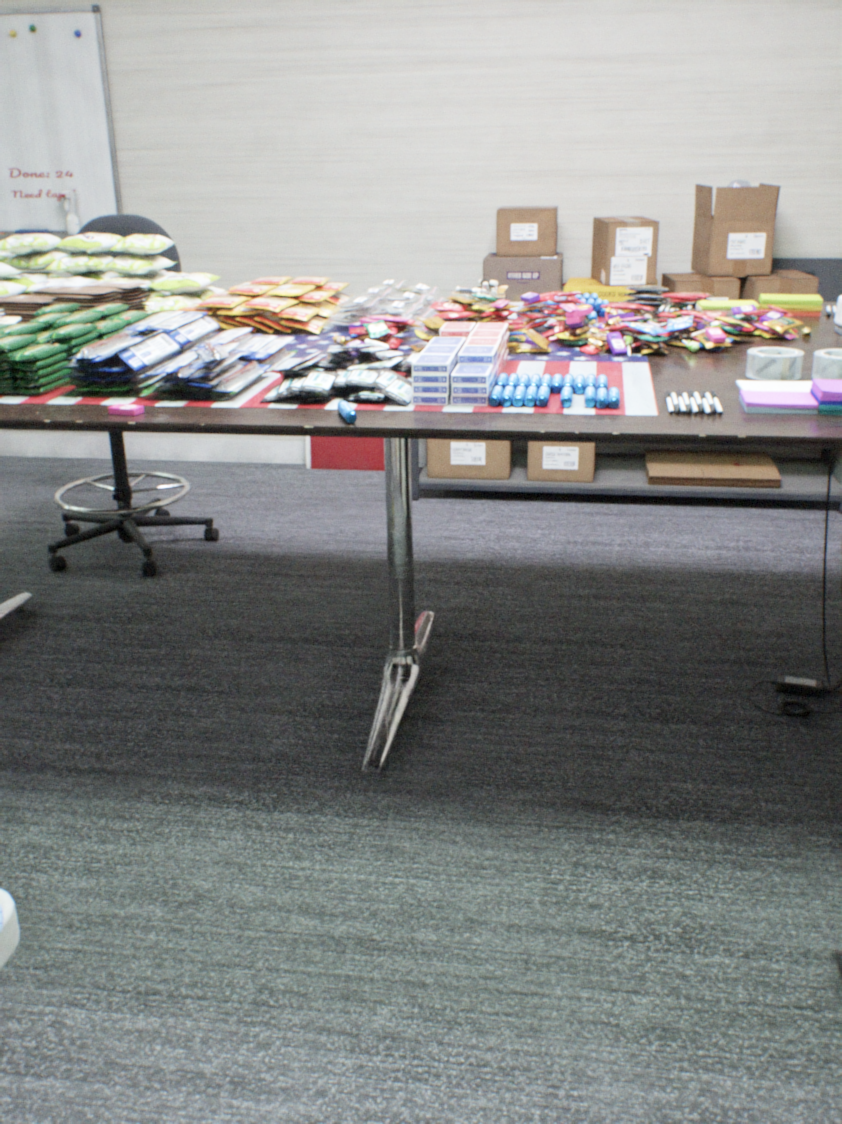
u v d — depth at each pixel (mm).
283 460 5008
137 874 2221
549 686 2947
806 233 4343
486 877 2194
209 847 2302
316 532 4125
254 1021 1847
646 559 3810
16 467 5015
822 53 4112
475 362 2076
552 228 4200
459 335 2340
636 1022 1831
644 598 3492
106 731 2761
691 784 2495
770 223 4077
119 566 3829
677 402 1978
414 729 2746
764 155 4265
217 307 2836
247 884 2186
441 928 2055
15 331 2272
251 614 3425
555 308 2719
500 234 4237
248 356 2317
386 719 2666
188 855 2277
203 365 2057
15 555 3947
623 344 2444
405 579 2782
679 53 4182
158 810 2432
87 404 2075
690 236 4411
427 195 4505
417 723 2773
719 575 3662
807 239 4350
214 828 2365
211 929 2063
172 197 4662
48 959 1995
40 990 1922
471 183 4462
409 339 2676
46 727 2785
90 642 3252
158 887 2182
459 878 2193
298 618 3390
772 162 4270
